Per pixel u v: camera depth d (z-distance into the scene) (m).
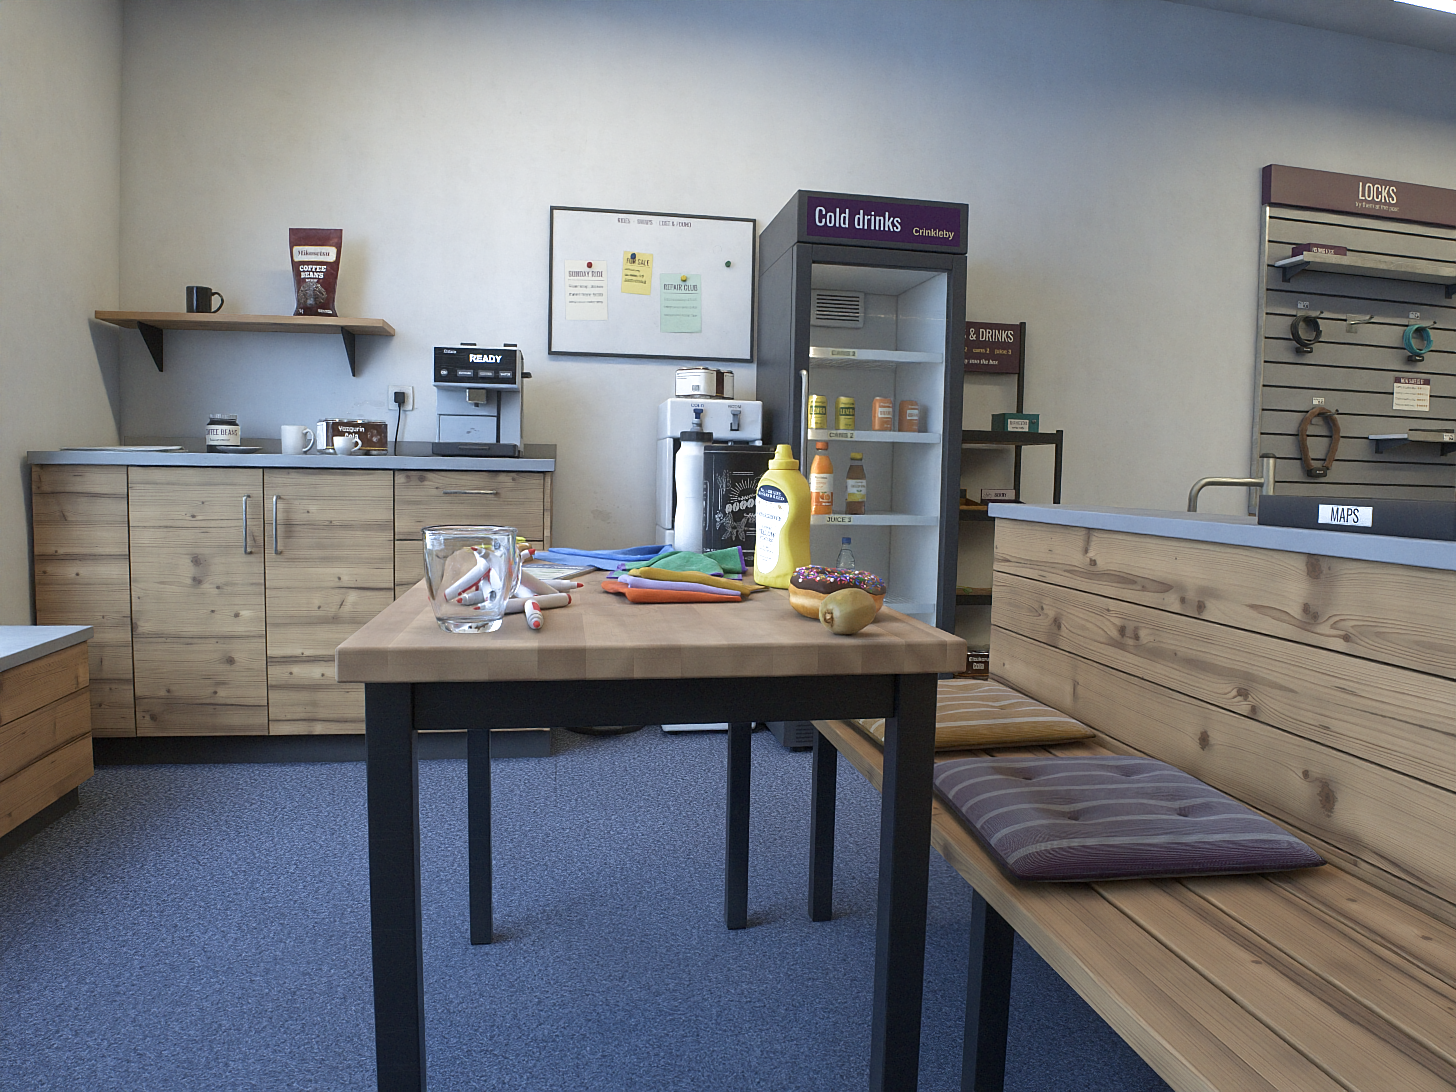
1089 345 3.695
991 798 1.156
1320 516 1.114
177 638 2.615
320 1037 1.415
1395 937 0.880
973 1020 1.117
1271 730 1.172
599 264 3.318
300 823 2.285
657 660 0.831
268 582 2.650
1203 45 3.692
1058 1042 1.448
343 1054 1.375
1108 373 3.719
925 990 1.602
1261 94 3.756
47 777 2.121
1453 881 0.907
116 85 2.966
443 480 2.717
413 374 3.247
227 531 2.619
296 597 2.667
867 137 3.472
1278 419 3.840
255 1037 1.404
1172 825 1.057
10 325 2.422
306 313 3.029
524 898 1.925
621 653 0.825
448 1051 1.396
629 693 0.859
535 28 3.230
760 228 3.426
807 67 3.412
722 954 1.717
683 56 3.329
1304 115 3.799
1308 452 3.839
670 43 3.317
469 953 1.693
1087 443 3.725
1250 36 3.728
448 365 2.798
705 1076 1.357
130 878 1.932
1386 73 3.860
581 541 3.396
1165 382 3.768
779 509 1.235
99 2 2.815
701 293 3.392
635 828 2.327
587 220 3.300
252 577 2.641
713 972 1.653
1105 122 3.639
